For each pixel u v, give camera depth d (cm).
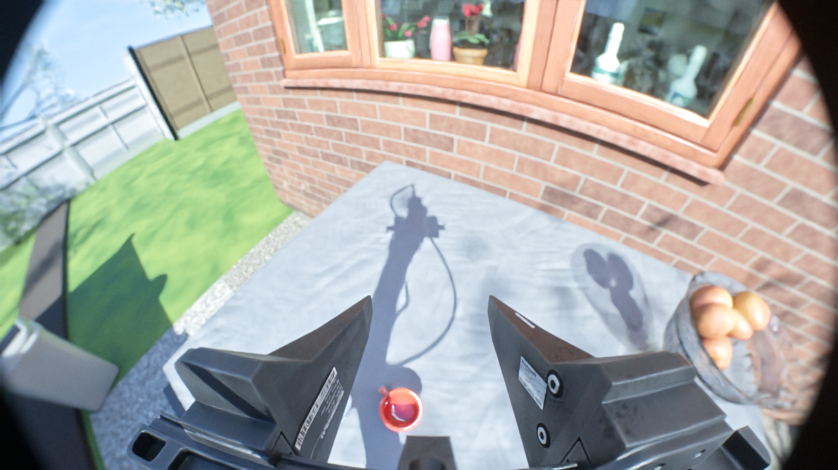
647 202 60.7
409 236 72.6
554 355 6.7
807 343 42.2
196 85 363.7
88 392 81.4
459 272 63.6
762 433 25.7
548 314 54.1
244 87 127.8
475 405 42.2
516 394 8.3
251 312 56.7
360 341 10.5
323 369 7.5
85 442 70.7
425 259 66.8
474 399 43.0
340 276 64.0
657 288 55.3
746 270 49.0
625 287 56.8
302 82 98.7
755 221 41.5
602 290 56.9
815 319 38.0
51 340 68.2
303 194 175.1
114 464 69.0
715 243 52.5
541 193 81.5
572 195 75.2
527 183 82.2
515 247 68.4
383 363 48.8
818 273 33.7
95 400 84.2
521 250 67.5
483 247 68.8
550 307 55.2
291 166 158.6
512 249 67.9
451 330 53.3
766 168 34.3
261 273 65.0
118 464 69.6
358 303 11.3
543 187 79.7
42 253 173.3
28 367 55.6
